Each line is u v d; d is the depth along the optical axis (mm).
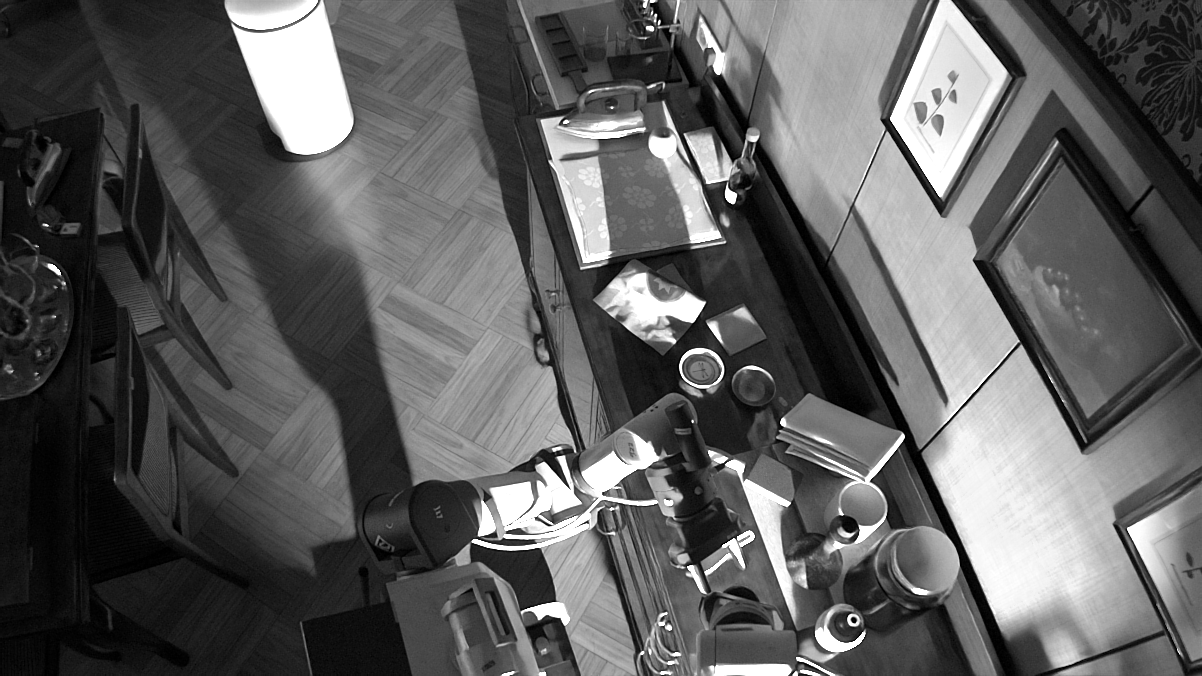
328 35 2935
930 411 1537
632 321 1851
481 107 3433
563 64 2381
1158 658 1028
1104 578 1125
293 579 2409
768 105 1941
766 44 1873
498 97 3467
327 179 3209
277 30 2719
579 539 2511
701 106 2213
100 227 3063
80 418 1849
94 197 2197
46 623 1574
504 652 967
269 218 3102
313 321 2873
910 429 1625
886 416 1637
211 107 3408
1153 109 895
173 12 3749
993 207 1224
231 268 2979
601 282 1906
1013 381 1267
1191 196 847
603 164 2072
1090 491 1129
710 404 1756
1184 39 823
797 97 1785
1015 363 1253
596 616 2392
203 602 2356
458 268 3008
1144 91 902
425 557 1123
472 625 978
